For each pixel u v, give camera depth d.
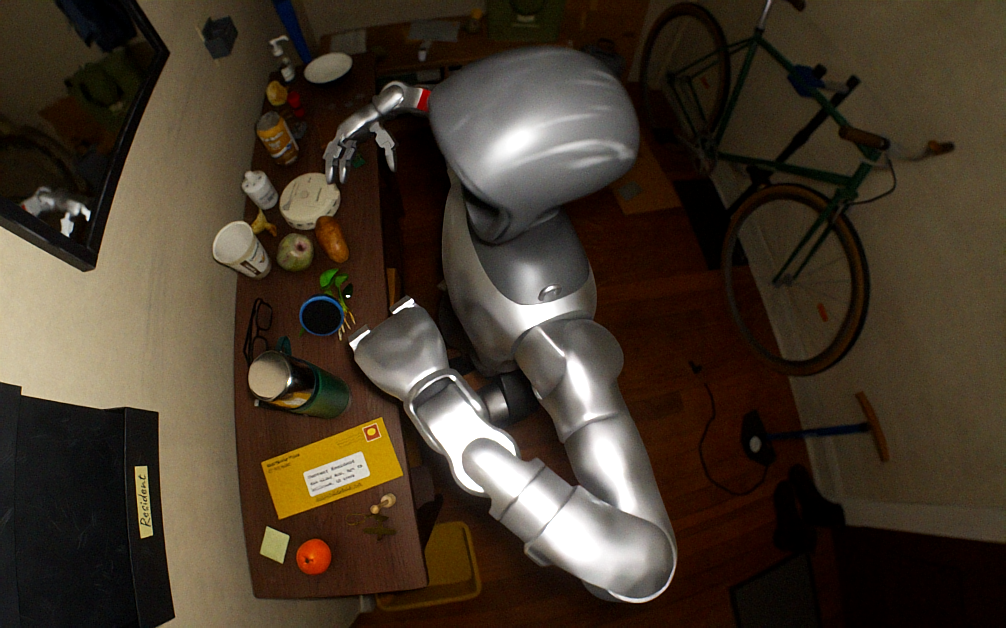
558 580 1.229
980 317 0.672
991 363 0.646
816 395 1.357
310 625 0.731
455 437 0.298
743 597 1.190
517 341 0.369
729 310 1.474
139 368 0.446
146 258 0.486
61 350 0.314
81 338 0.347
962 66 0.570
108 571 0.302
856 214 1.064
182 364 0.549
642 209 1.735
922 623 0.773
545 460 1.372
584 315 0.375
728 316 1.582
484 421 0.305
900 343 0.955
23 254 0.270
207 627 0.428
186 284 0.588
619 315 1.563
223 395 0.657
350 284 0.706
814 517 1.226
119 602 0.299
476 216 0.318
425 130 1.850
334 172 0.659
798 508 1.310
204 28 0.615
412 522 0.580
